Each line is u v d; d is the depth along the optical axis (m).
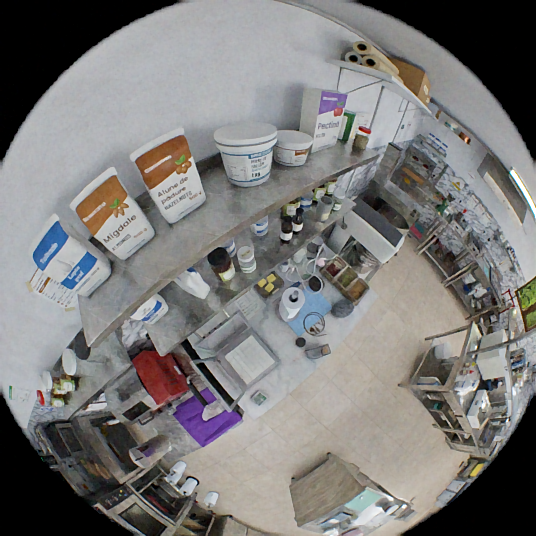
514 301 0.879
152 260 0.300
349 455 1.220
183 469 1.037
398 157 0.935
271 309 1.098
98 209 0.186
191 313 0.579
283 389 0.895
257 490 1.016
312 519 0.357
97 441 0.562
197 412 0.795
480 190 1.053
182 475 1.027
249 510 0.800
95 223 0.197
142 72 0.106
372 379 1.642
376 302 2.045
